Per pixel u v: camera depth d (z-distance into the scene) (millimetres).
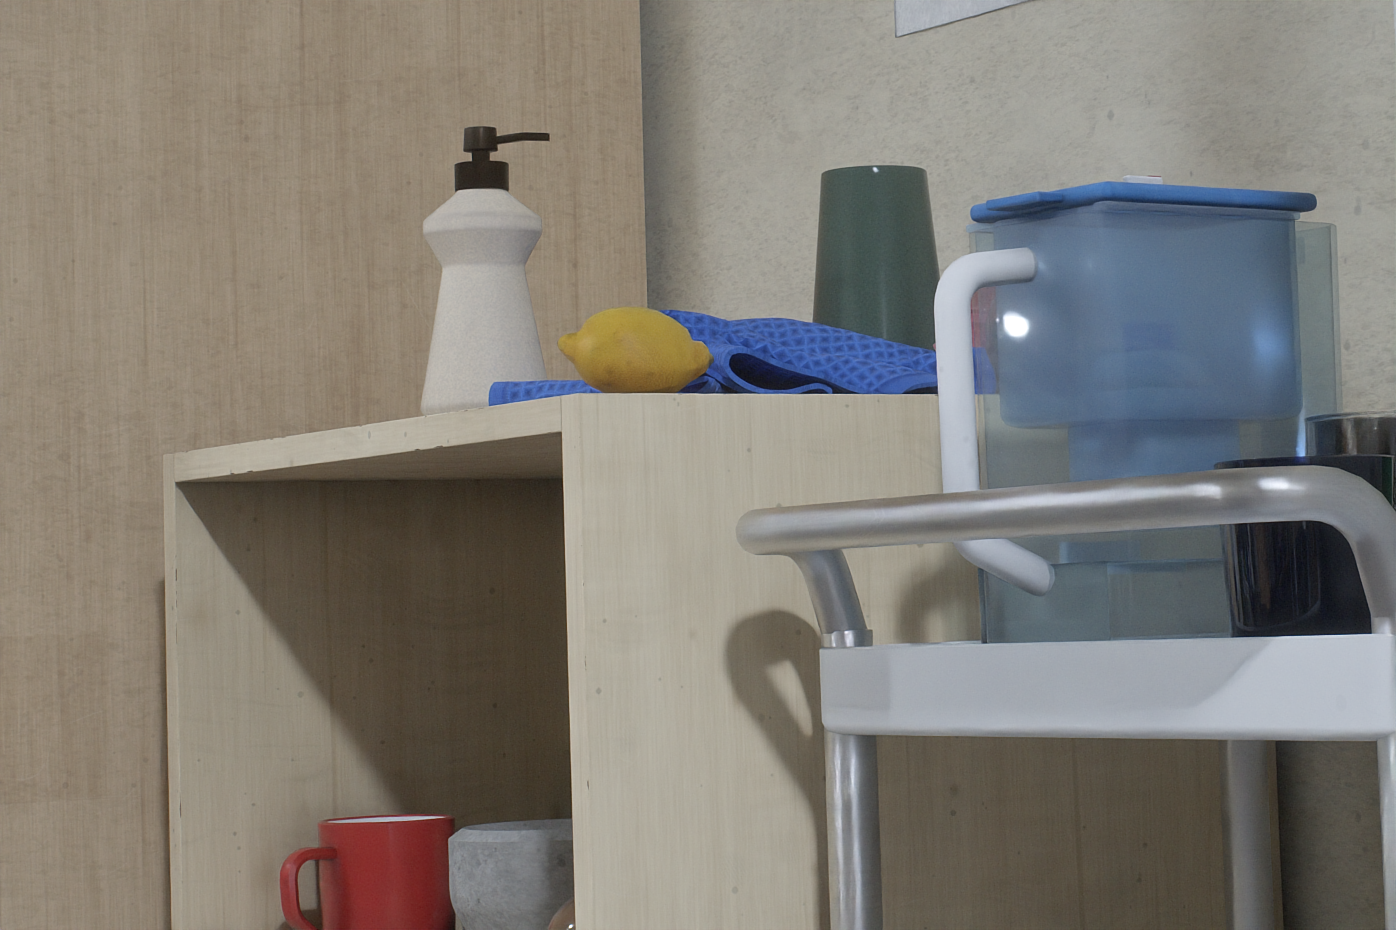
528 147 2495
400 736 2219
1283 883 1969
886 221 2119
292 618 2187
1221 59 2038
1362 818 1916
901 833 1810
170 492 2157
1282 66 1993
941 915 1818
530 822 2075
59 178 2296
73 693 2263
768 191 2442
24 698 2244
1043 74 2181
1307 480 1376
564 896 1967
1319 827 1945
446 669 2243
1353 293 1937
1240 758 1845
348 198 2412
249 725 2163
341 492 2215
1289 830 1966
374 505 2227
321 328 2390
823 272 2129
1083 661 1542
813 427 1807
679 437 1762
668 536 1753
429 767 2228
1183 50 2067
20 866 2230
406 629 2230
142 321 2318
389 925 2096
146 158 2332
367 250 2416
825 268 2127
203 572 2157
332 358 2392
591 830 1710
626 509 1741
